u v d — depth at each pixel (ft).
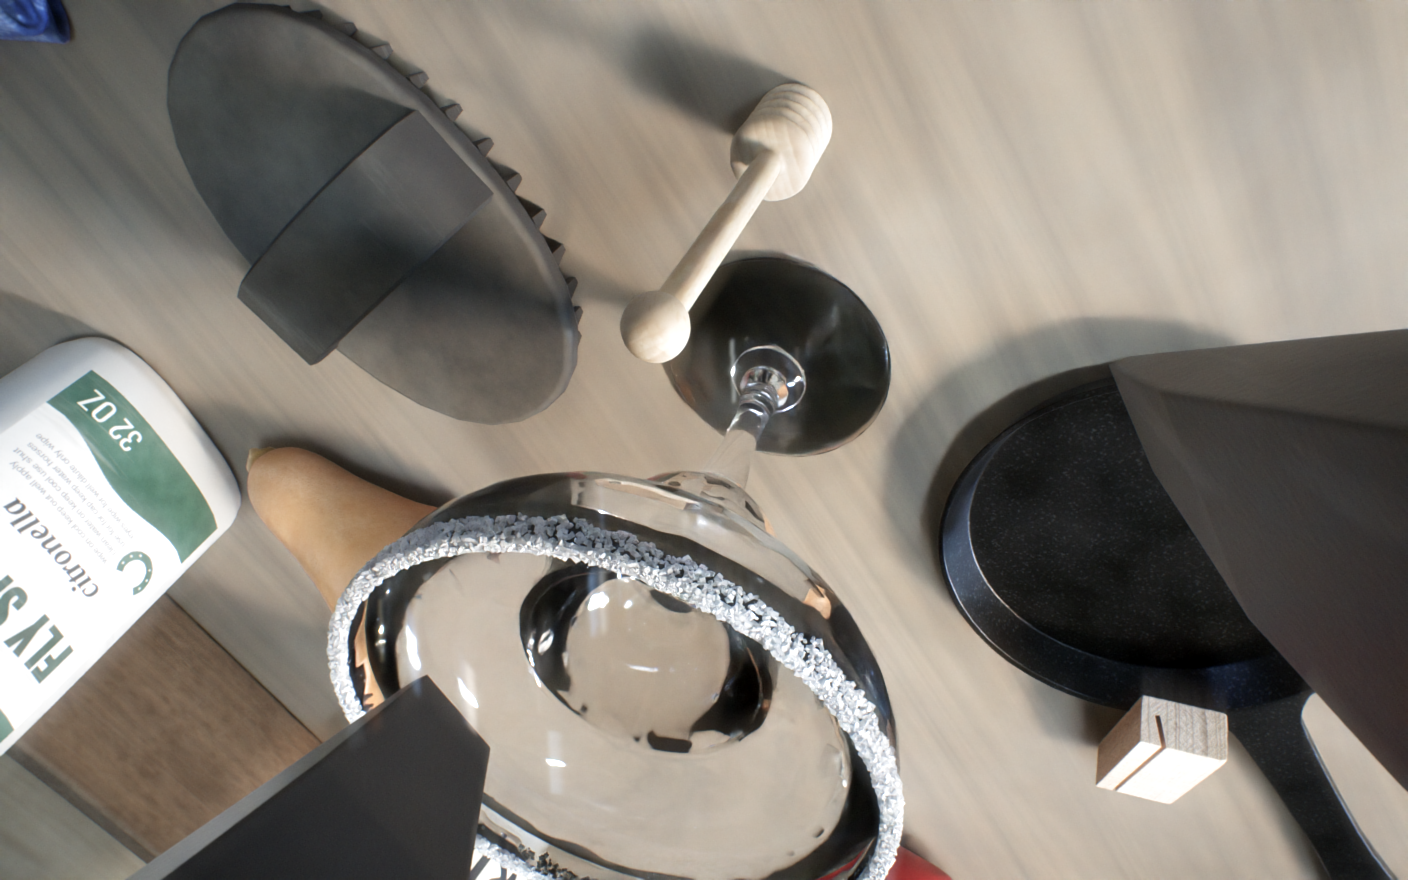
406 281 0.958
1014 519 0.978
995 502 0.972
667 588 0.479
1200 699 1.008
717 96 0.814
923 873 1.276
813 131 0.746
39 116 1.043
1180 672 1.029
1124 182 0.761
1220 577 0.948
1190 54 0.696
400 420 1.162
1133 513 0.933
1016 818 1.269
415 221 0.830
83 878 1.410
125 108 1.003
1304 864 1.163
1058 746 1.165
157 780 1.461
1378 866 1.066
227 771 1.550
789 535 1.089
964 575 1.013
